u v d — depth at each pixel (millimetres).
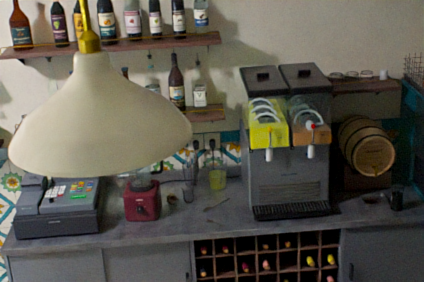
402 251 3068
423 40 3250
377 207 3056
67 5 3063
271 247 3061
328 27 3190
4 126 3286
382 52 3261
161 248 2992
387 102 3373
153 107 960
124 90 954
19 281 2993
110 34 2972
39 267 2970
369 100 3362
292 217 3013
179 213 3112
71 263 2973
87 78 940
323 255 3192
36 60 3159
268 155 2899
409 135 3199
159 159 912
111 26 2962
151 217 3037
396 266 3101
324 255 3191
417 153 3105
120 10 3089
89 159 880
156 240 2922
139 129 913
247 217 3037
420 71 2993
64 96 944
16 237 2940
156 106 967
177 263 3031
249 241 3123
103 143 888
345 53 3250
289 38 3199
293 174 3001
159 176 3443
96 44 942
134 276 3044
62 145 890
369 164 3095
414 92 3097
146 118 932
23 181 3063
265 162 2966
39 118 941
